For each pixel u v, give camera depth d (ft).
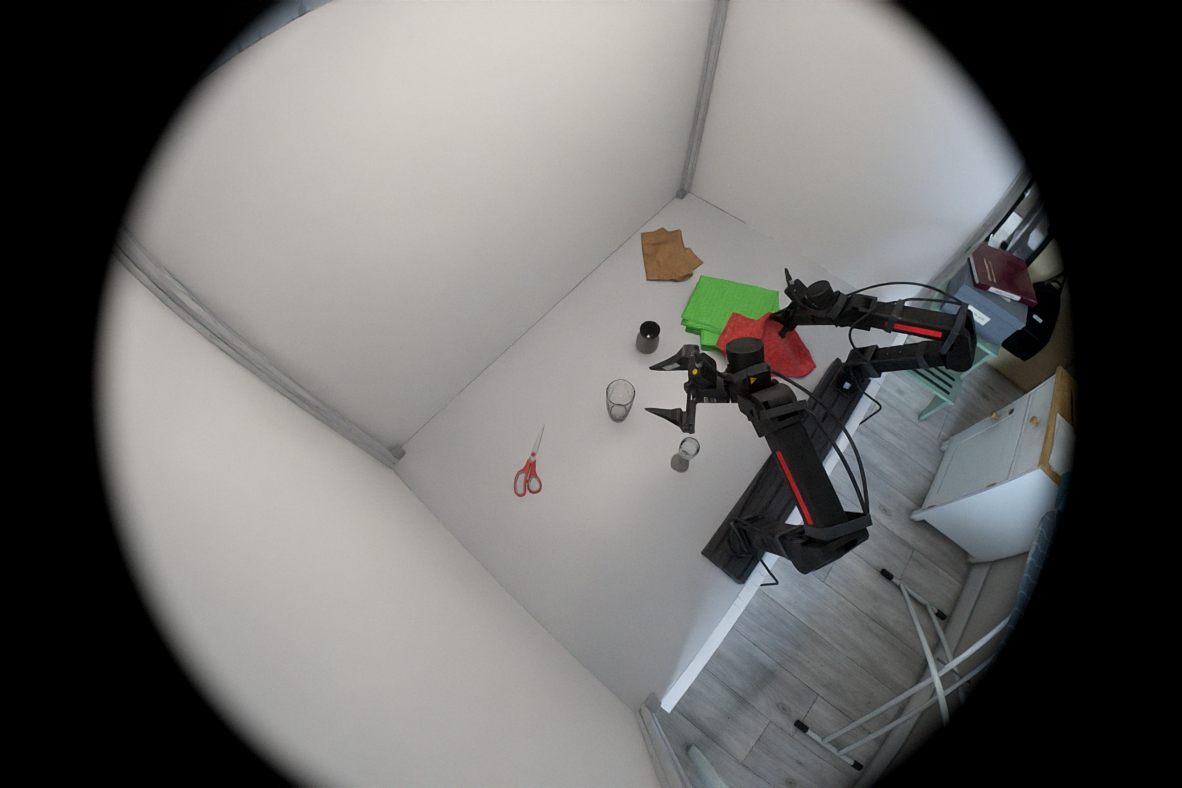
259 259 1.964
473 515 3.674
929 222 3.603
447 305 3.306
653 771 1.877
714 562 3.411
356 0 1.555
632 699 3.032
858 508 6.016
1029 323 5.518
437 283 3.078
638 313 4.575
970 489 4.813
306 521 1.259
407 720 0.803
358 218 2.276
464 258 3.140
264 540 0.942
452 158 2.518
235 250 1.841
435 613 1.550
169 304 1.636
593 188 3.873
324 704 0.642
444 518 3.667
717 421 4.008
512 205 3.191
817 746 4.687
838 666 5.106
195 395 1.240
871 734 4.291
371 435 3.519
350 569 1.245
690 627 3.248
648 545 3.535
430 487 3.790
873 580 5.562
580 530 3.601
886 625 5.288
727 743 4.782
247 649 0.595
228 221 1.738
